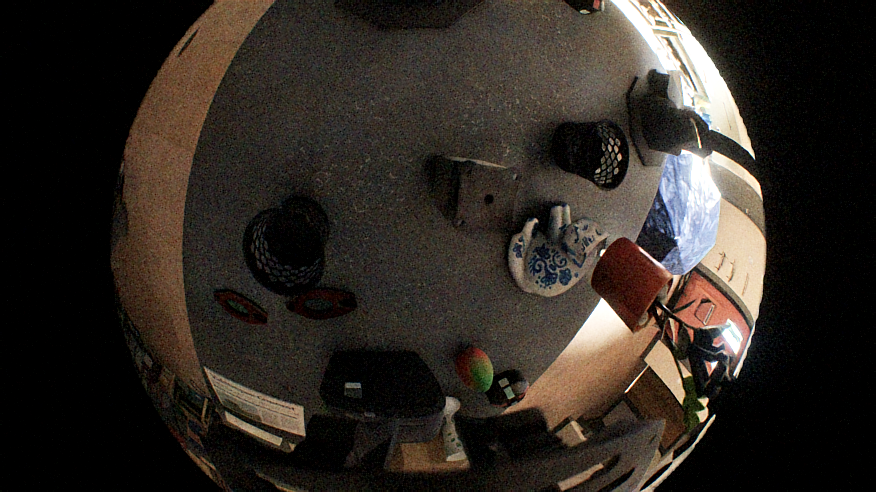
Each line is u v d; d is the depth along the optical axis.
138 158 0.461
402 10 0.216
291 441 0.520
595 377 2.442
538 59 0.283
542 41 0.271
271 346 0.367
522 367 0.534
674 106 0.270
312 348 0.386
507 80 0.291
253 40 0.179
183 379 1.184
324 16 0.200
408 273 0.369
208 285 0.296
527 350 0.509
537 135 0.331
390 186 0.317
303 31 0.202
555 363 1.944
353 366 0.371
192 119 0.655
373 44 0.238
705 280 2.127
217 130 0.220
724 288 1.557
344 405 0.297
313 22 0.200
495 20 0.248
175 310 0.970
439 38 0.251
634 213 0.440
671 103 0.266
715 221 0.809
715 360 0.086
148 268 0.781
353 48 0.234
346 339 0.392
